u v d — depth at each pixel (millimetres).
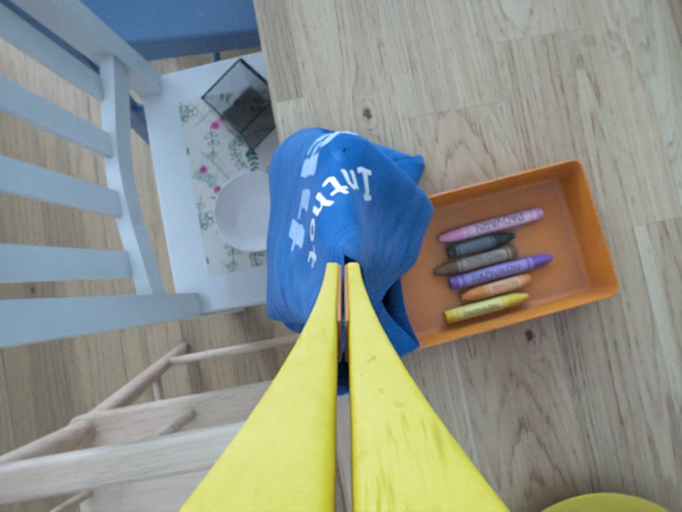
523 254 355
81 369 1084
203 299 641
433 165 365
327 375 89
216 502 61
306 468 67
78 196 458
